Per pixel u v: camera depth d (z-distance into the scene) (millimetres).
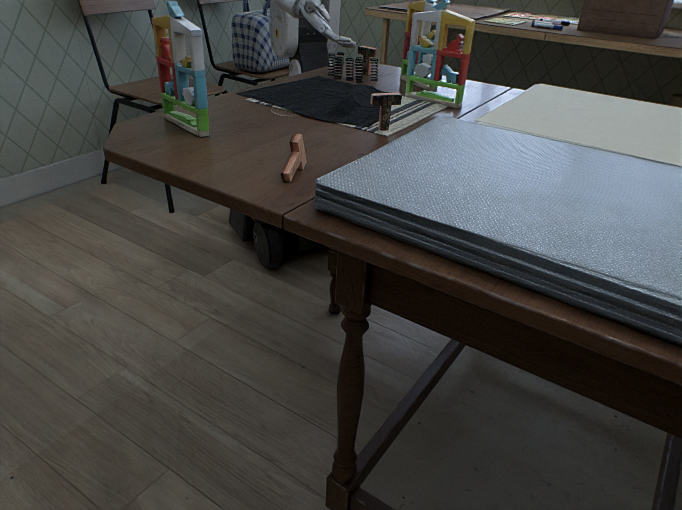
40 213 2287
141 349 1602
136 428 1357
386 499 1219
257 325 1720
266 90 1295
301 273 1987
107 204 2386
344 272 788
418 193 715
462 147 875
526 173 791
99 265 1972
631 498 1255
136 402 1428
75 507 1174
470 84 1435
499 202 702
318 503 1204
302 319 1756
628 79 2696
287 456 1305
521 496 1243
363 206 710
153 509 1176
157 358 1573
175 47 961
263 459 1295
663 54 2079
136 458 1283
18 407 1400
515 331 680
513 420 1433
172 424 1372
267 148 967
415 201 694
